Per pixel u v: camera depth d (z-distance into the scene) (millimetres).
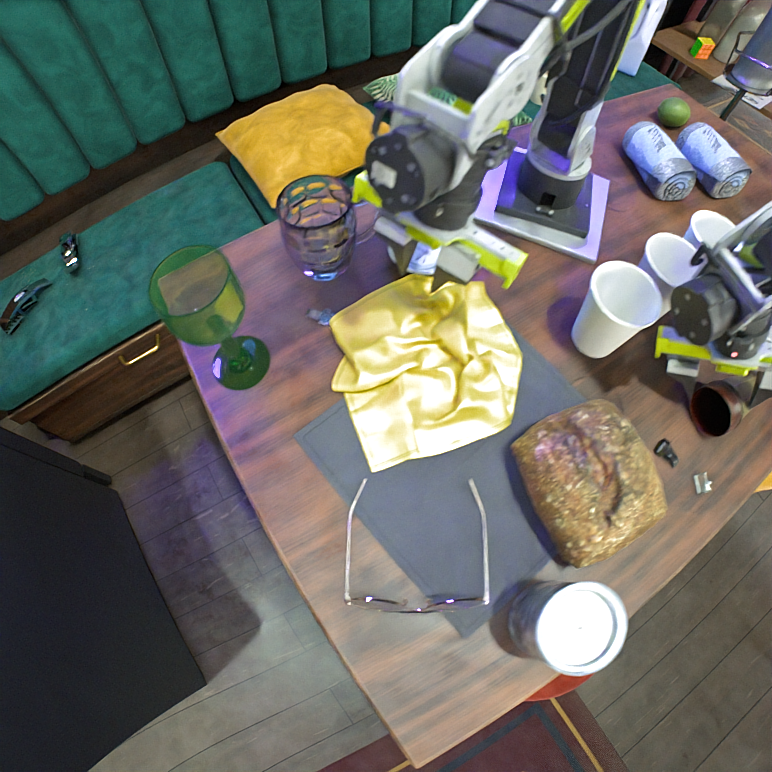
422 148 298
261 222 1041
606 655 325
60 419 1077
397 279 601
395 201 337
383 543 461
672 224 654
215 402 530
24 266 1102
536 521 468
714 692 951
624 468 399
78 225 1159
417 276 580
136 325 955
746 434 503
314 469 497
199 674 961
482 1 280
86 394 1070
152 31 904
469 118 282
